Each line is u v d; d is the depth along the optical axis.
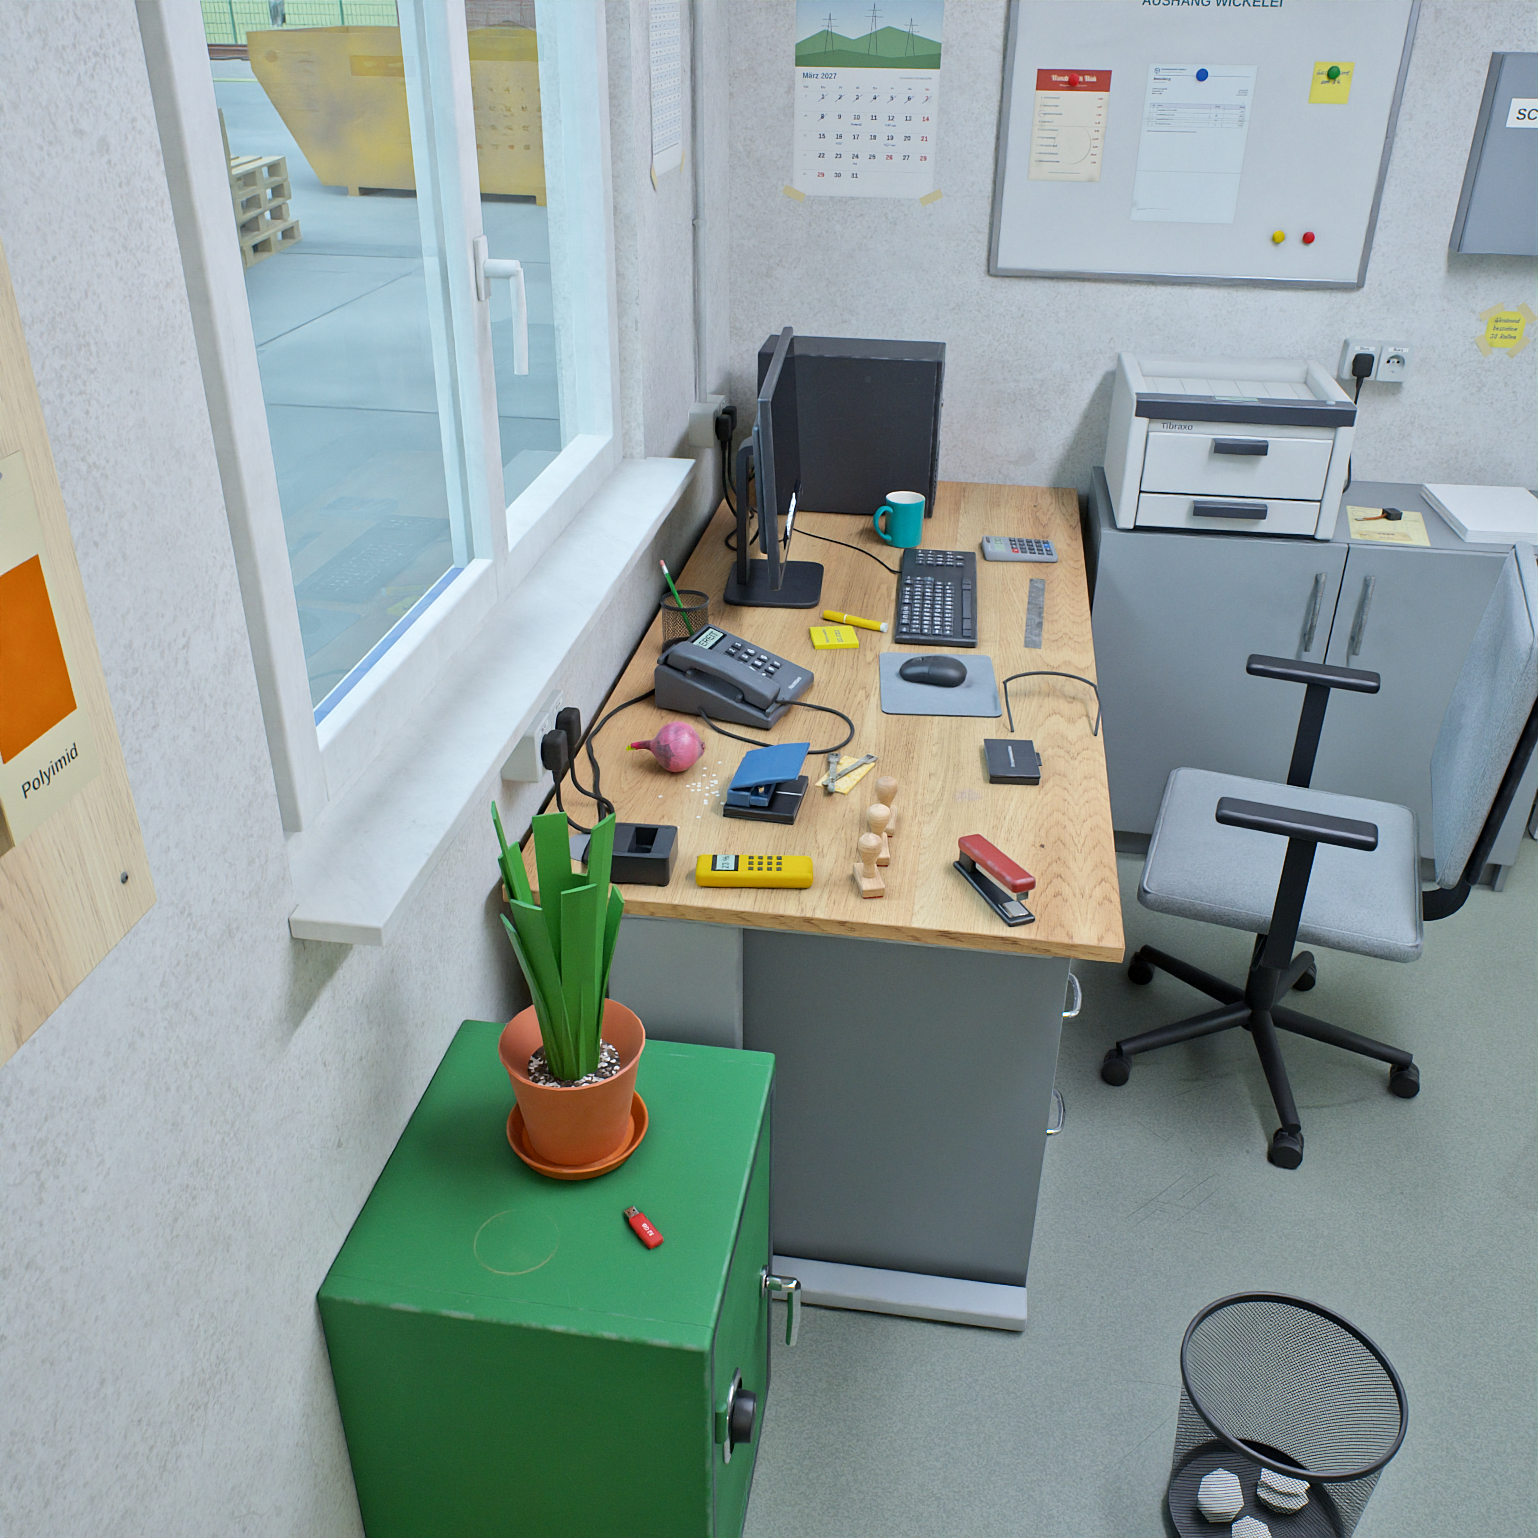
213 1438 1.249
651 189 2.426
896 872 1.865
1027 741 2.151
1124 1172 2.405
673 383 2.720
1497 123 2.748
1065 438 3.251
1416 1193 2.370
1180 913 2.323
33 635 0.833
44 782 0.854
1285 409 2.721
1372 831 2.091
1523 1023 2.758
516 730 1.641
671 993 1.920
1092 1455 1.944
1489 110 2.758
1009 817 1.990
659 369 2.596
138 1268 1.105
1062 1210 2.330
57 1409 1.015
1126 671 3.022
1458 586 2.829
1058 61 2.883
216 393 1.146
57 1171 0.991
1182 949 2.957
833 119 3.009
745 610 2.625
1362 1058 2.664
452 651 1.692
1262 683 2.988
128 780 0.965
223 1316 1.248
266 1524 1.369
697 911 1.800
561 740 1.874
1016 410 3.238
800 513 3.098
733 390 3.317
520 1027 1.594
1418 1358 2.086
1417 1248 2.267
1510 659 2.042
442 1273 1.454
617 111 2.270
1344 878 2.351
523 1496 1.534
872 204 3.078
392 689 1.524
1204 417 2.749
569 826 1.957
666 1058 1.745
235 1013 1.225
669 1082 1.707
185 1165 1.163
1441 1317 2.151
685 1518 1.508
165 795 1.088
